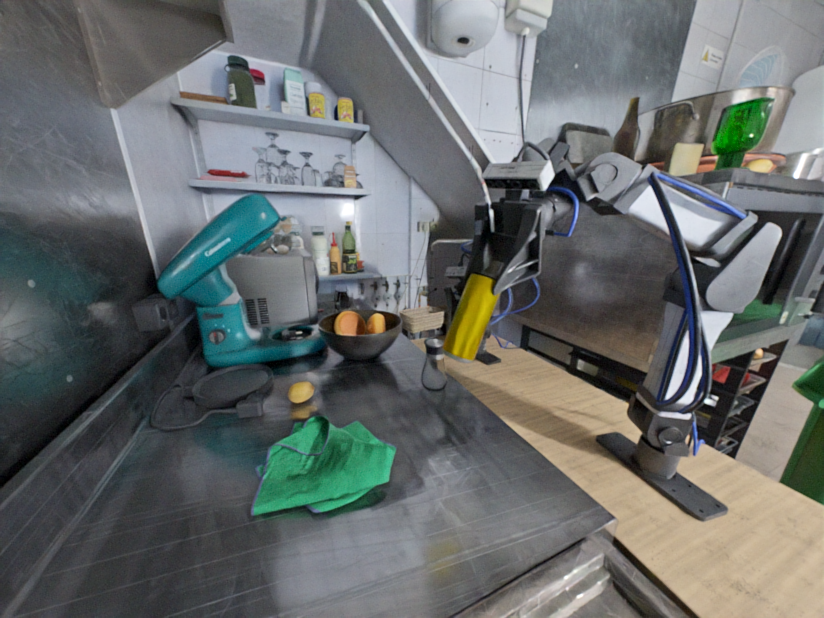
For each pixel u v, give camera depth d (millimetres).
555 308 1096
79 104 590
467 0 820
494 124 1177
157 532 363
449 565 327
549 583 298
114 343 602
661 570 402
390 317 916
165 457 481
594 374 1990
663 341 495
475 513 386
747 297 411
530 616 281
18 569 304
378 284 1980
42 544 333
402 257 1991
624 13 1263
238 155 1479
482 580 313
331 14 1103
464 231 2005
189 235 1185
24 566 310
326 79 1510
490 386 868
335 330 864
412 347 930
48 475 352
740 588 383
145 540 354
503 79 1138
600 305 936
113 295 619
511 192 393
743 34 1594
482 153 1209
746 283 406
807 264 949
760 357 1154
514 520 377
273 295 999
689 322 326
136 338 687
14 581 299
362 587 307
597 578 312
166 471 454
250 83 1250
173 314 801
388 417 582
